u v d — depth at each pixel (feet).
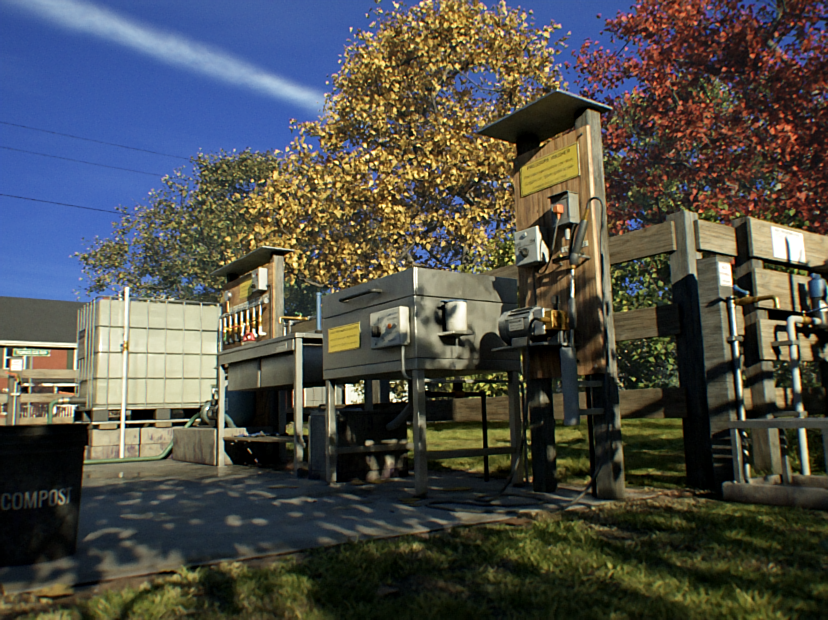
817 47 42.993
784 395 11.146
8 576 5.526
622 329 11.052
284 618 4.005
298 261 50.910
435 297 10.230
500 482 11.503
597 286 9.336
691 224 10.404
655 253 10.629
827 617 3.914
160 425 20.721
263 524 7.790
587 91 54.014
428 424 49.131
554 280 9.976
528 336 9.067
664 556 5.395
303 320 17.762
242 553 6.182
